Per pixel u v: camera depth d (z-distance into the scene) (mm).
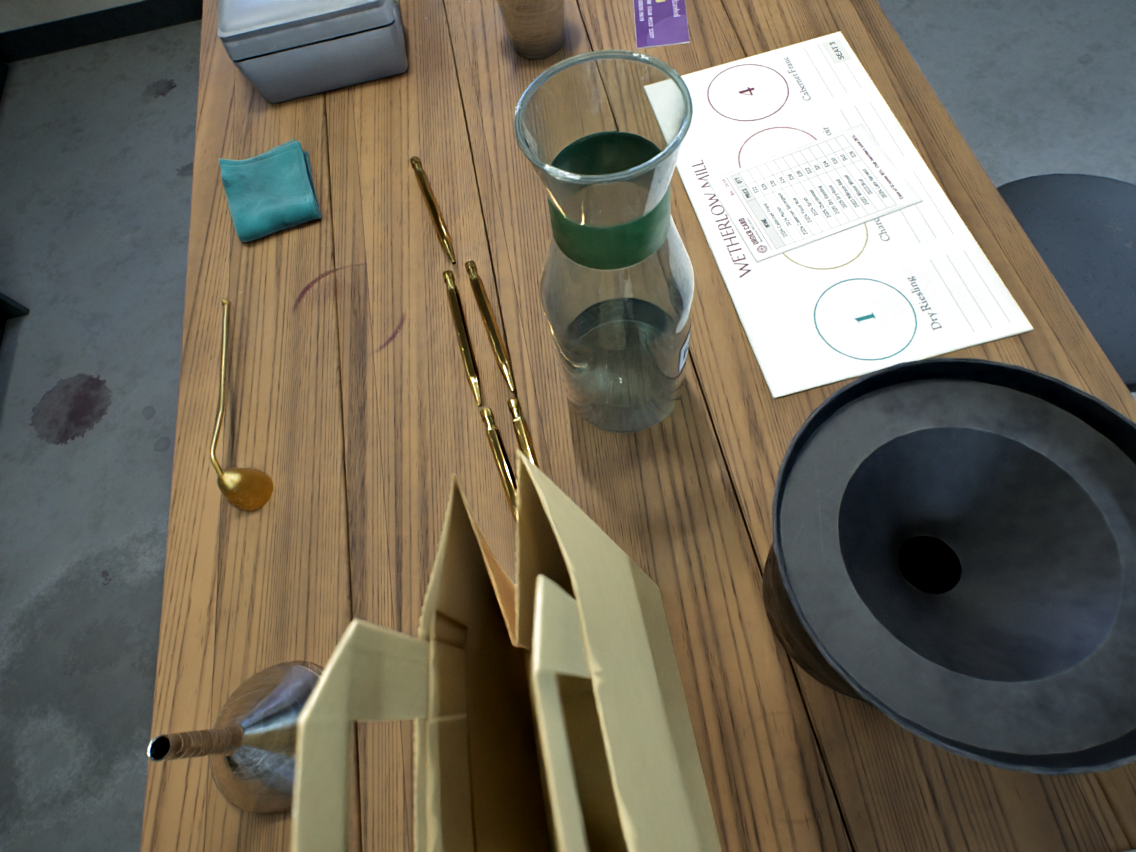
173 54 2360
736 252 519
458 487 174
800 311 490
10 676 1478
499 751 234
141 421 1723
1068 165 1715
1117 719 236
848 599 263
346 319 540
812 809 362
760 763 374
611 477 456
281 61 618
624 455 461
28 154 2220
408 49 674
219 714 405
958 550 307
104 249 1998
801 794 366
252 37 595
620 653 194
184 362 541
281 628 439
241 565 461
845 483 282
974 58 1906
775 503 270
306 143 633
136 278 1935
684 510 440
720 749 379
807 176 540
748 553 423
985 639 268
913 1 2033
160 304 1883
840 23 615
